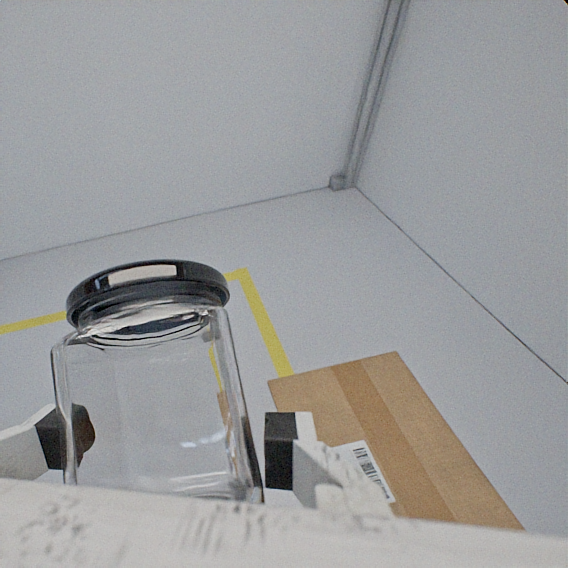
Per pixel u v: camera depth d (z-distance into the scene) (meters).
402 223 0.659
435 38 0.508
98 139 0.615
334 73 0.614
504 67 0.426
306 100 0.639
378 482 0.385
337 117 0.676
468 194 0.509
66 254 0.748
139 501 0.059
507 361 0.465
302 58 0.585
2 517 0.058
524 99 0.412
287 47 0.569
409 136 0.594
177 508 0.057
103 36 0.509
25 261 0.750
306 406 0.453
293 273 0.624
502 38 0.421
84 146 0.619
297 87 0.618
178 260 0.105
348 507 0.062
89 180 0.669
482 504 0.361
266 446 0.089
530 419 0.414
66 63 0.524
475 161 0.487
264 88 0.608
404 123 0.598
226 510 0.056
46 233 0.738
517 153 0.432
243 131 0.658
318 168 0.756
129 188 0.699
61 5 0.477
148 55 0.537
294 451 0.086
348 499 0.064
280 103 0.633
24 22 0.482
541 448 0.393
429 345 0.495
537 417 0.415
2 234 0.718
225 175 0.722
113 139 0.620
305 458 0.081
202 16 0.516
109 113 0.587
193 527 0.052
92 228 0.753
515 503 0.362
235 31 0.538
